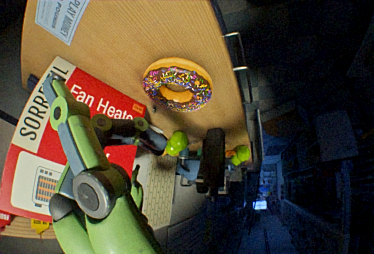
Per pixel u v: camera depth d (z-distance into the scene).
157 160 0.696
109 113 0.216
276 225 4.349
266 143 3.396
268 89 1.423
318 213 3.496
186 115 0.312
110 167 0.053
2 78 0.159
